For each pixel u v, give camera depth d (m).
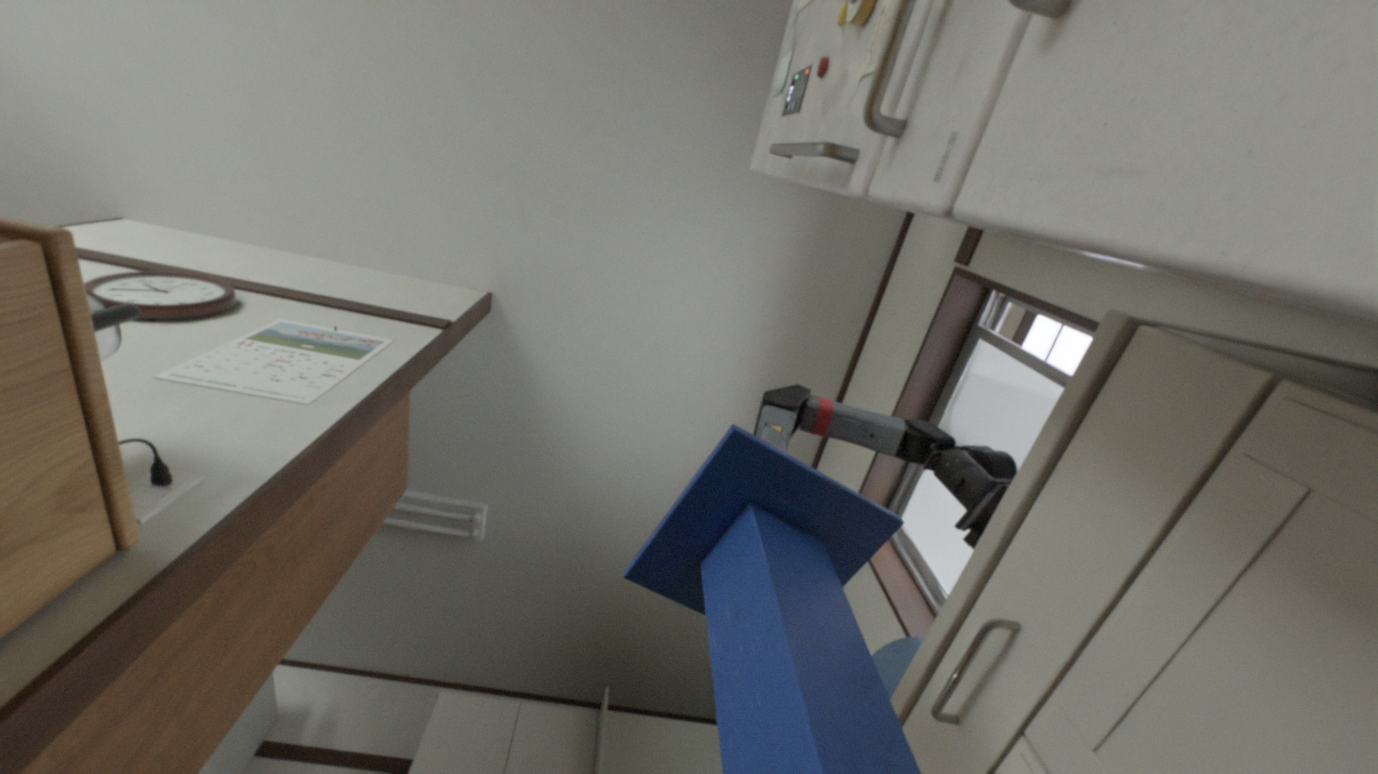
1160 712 0.462
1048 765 0.554
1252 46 0.233
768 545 0.544
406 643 2.880
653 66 1.811
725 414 2.336
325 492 1.233
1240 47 0.237
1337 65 0.202
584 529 2.581
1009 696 0.617
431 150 1.914
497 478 2.465
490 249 2.052
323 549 1.276
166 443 0.950
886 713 0.425
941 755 0.705
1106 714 0.503
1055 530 0.599
